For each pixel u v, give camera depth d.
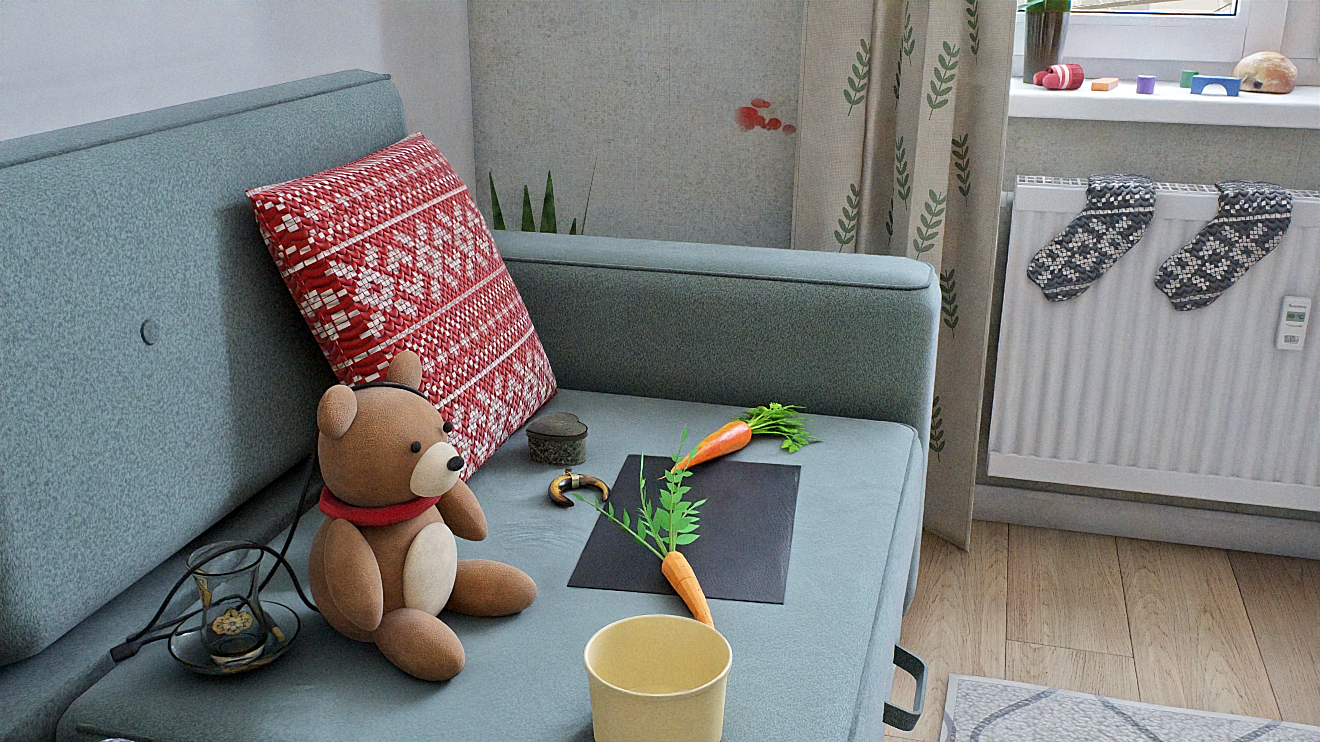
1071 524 2.285
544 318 1.722
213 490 1.231
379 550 1.053
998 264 2.175
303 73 1.771
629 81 2.245
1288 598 2.056
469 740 0.964
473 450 1.380
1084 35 2.180
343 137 1.481
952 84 1.918
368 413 1.026
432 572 1.079
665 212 2.309
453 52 2.243
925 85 1.896
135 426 1.126
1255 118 1.942
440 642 1.024
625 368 1.713
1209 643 1.925
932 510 2.225
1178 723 1.711
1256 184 1.965
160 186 1.165
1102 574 2.133
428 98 2.163
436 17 2.163
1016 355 2.120
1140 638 1.939
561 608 1.153
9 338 0.988
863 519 1.329
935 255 2.005
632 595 1.175
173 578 1.214
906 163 1.992
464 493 1.146
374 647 1.089
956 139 2.047
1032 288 2.080
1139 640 1.934
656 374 1.704
